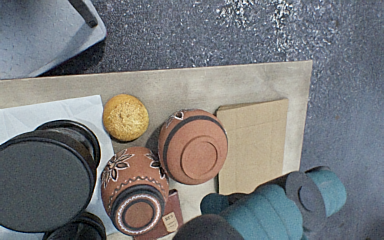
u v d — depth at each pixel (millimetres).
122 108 305
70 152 220
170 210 407
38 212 222
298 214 54
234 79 391
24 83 282
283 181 60
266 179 476
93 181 237
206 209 103
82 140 278
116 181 268
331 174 72
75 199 232
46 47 756
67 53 784
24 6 704
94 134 320
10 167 202
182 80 357
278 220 50
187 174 268
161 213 273
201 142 265
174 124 270
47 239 312
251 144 428
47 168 213
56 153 213
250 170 449
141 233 270
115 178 271
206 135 267
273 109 421
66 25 759
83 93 310
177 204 411
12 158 200
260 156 447
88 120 323
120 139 328
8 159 200
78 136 277
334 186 68
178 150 262
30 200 216
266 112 417
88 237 319
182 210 435
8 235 329
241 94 406
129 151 311
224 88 389
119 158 300
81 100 311
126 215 257
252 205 51
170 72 346
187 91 366
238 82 396
